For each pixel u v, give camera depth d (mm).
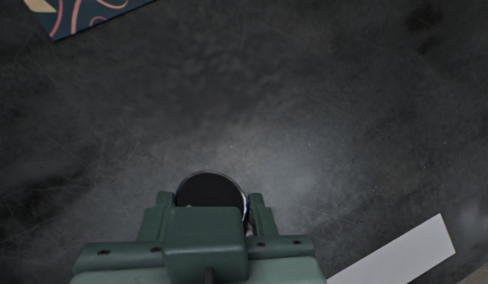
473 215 306
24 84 188
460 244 307
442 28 266
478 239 313
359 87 251
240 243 112
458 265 310
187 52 211
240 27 219
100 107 201
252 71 226
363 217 270
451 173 291
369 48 249
